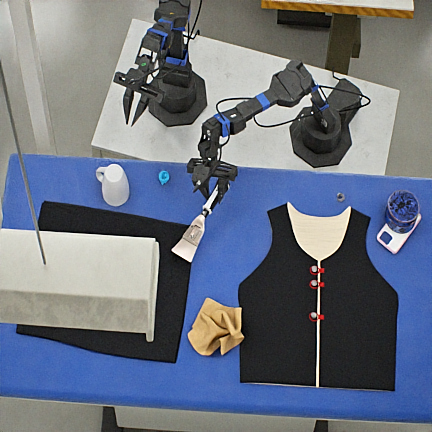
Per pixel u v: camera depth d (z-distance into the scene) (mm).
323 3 3891
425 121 4617
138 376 3161
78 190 3412
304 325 3232
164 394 3139
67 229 3344
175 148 3679
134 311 1902
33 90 3364
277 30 4799
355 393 3150
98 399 3136
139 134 3699
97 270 1913
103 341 3192
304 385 3152
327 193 3423
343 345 3207
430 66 4737
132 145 3681
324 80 3804
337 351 3198
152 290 1954
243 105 3241
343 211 3398
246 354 3192
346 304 3262
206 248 3336
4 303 1905
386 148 3694
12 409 4055
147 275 1911
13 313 1913
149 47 3086
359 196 3421
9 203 3389
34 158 3458
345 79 3742
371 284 3290
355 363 3184
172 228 3349
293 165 3659
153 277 1965
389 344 3212
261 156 3671
